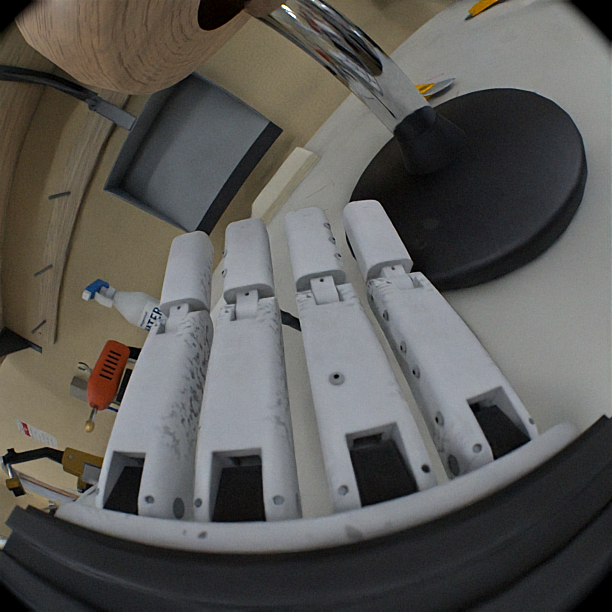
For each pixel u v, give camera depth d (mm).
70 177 371
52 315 531
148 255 545
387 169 144
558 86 66
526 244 67
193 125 376
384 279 64
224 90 331
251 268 68
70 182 377
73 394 687
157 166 405
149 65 60
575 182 52
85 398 710
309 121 454
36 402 723
